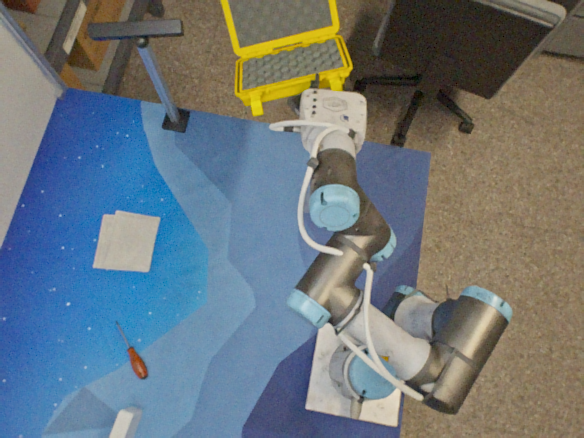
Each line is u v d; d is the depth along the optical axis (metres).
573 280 1.861
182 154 1.177
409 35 1.397
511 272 1.865
